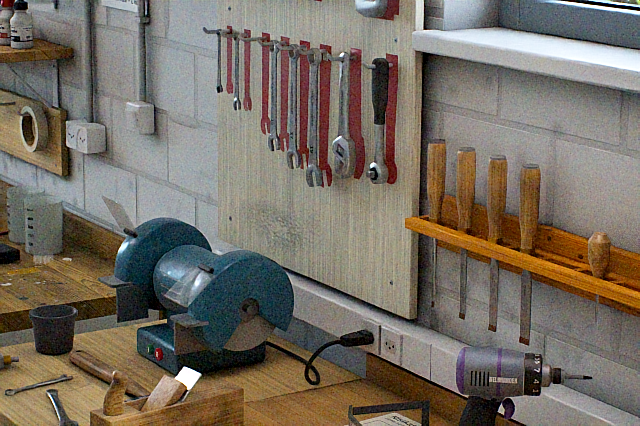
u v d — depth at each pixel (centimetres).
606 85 215.5
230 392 250.5
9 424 256.6
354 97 266.7
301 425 254.2
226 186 306.3
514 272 239.3
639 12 231.4
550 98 231.3
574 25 240.9
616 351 225.7
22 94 392.9
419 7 250.2
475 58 238.0
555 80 230.0
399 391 268.1
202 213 322.9
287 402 264.3
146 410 245.8
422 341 255.8
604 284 215.5
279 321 274.1
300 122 281.6
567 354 234.6
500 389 217.4
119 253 290.5
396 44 255.2
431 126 255.8
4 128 399.3
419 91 253.3
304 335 295.7
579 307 231.3
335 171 274.1
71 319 286.3
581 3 242.9
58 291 333.7
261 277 270.5
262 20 288.4
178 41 323.1
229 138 303.3
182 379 248.8
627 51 228.8
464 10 251.8
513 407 220.0
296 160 279.3
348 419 257.0
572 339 233.5
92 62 357.7
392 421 255.9
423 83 256.2
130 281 288.6
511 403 219.9
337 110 271.5
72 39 365.1
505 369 216.7
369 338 265.5
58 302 325.9
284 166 287.8
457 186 241.6
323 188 277.9
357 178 268.7
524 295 233.1
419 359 257.0
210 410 248.7
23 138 380.9
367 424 254.5
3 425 258.9
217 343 268.3
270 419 256.7
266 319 272.6
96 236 361.5
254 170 296.9
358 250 271.0
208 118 316.4
